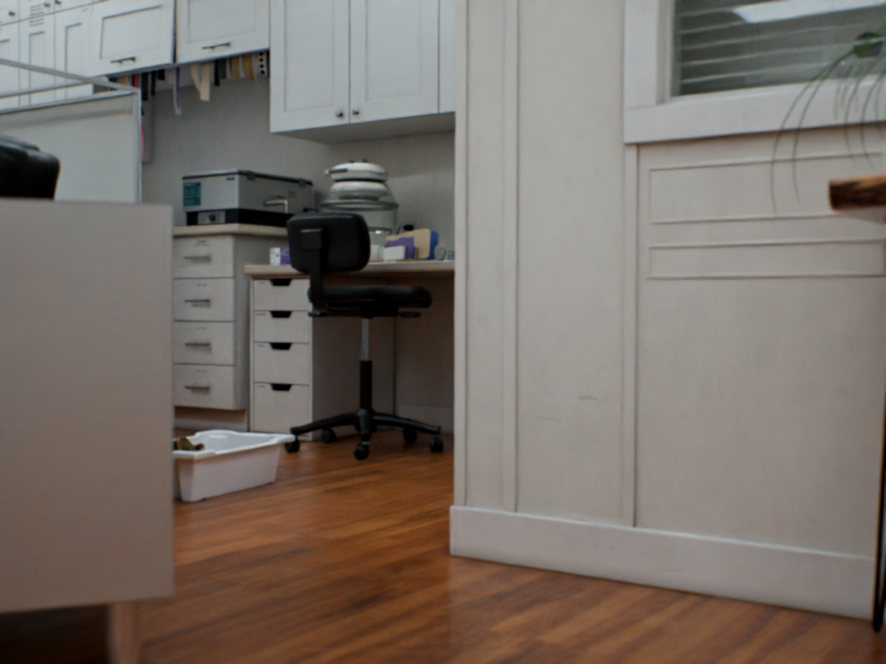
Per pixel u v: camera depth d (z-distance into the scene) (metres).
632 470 2.210
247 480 3.342
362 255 3.982
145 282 1.562
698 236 2.131
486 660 1.723
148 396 1.567
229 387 4.716
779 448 2.050
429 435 4.766
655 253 2.182
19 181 2.559
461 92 2.425
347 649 1.777
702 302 2.129
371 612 1.993
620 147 2.220
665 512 2.179
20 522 1.510
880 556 1.838
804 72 2.319
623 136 2.216
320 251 4.041
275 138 5.387
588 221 2.263
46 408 1.519
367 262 3.998
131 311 1.556
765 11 2.360
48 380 1.519
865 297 1.959
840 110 1.963
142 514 1.568
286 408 4.597
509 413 2.369
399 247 4.268
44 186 2.620
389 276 4.839
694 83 2.446
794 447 2.034
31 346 1.510
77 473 1.535
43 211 1.512
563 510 2.308
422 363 4.914
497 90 2.381
